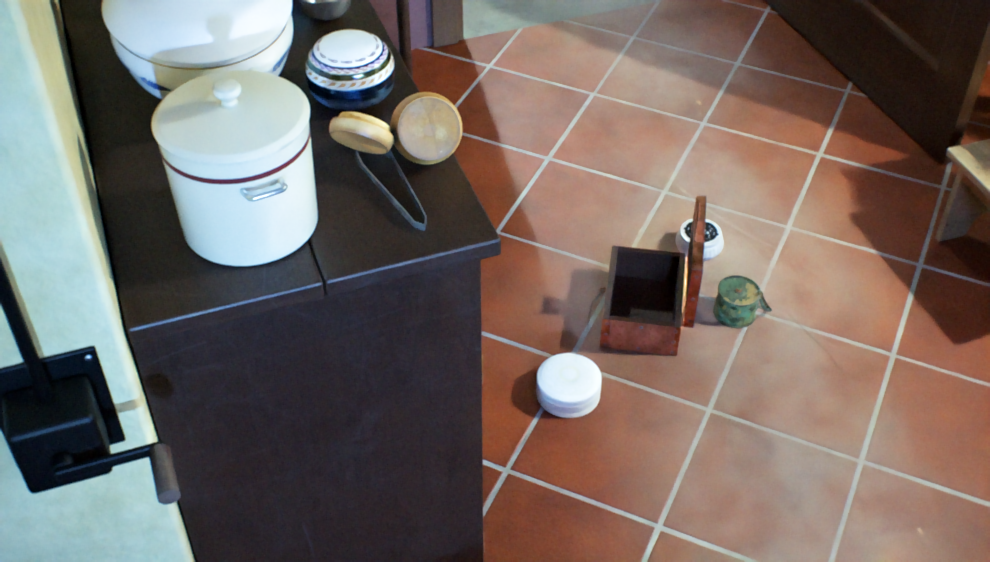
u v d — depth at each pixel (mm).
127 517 1483
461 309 1515
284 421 1532
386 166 1527
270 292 1357
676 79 3262
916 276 2711
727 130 3100
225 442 1518
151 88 1521
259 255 1376
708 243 2694
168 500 1238
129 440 1396
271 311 1399
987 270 2727
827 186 2937
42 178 1126
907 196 2914
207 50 1456
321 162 1530
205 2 1473
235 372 1443
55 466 1250
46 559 1479
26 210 1143
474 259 1436
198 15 1462
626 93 3210
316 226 1440
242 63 1486
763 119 3135
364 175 1513
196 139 1286
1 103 1062
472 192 1492
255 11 1488
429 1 3267
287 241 1385
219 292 1356
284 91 1354
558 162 2990
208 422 1482
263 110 1320
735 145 3051
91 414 1252
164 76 1481
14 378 1265
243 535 1655
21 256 1175
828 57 3329
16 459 1249
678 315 2483
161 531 1524
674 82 3251
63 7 1791
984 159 2619
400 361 1537
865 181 2954
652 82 3249
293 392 1503
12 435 1229
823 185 2940
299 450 1580
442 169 1524
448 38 3348
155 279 1369
